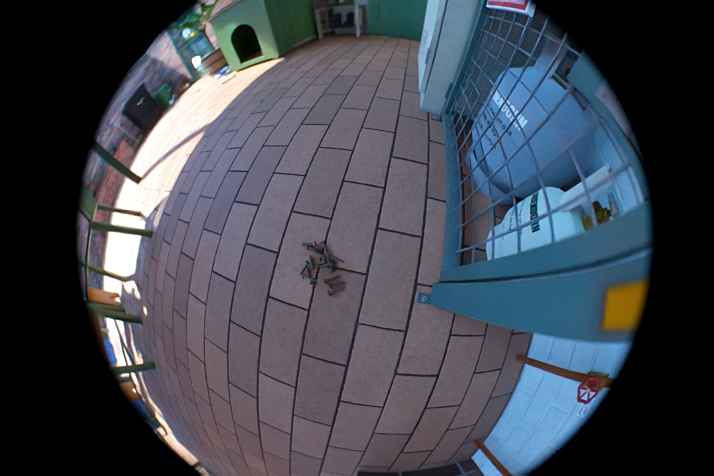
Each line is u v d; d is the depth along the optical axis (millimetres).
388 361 315
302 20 633
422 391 289
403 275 367
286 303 350
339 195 418
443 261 330
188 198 435
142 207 450
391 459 205
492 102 233
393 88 564
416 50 796
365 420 266
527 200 242
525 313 100
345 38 925
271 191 425
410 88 569
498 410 236
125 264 345
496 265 164
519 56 151
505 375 278
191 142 540
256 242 388
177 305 328
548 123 133
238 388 273
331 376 304
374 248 383
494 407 244
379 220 400
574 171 148
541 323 77
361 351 323
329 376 304
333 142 468
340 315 345
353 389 295
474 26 126
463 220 400
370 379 303
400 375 304
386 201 413
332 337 331
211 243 387
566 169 159
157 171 519
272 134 491
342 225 397
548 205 101
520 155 230
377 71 622
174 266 364
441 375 299
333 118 501
